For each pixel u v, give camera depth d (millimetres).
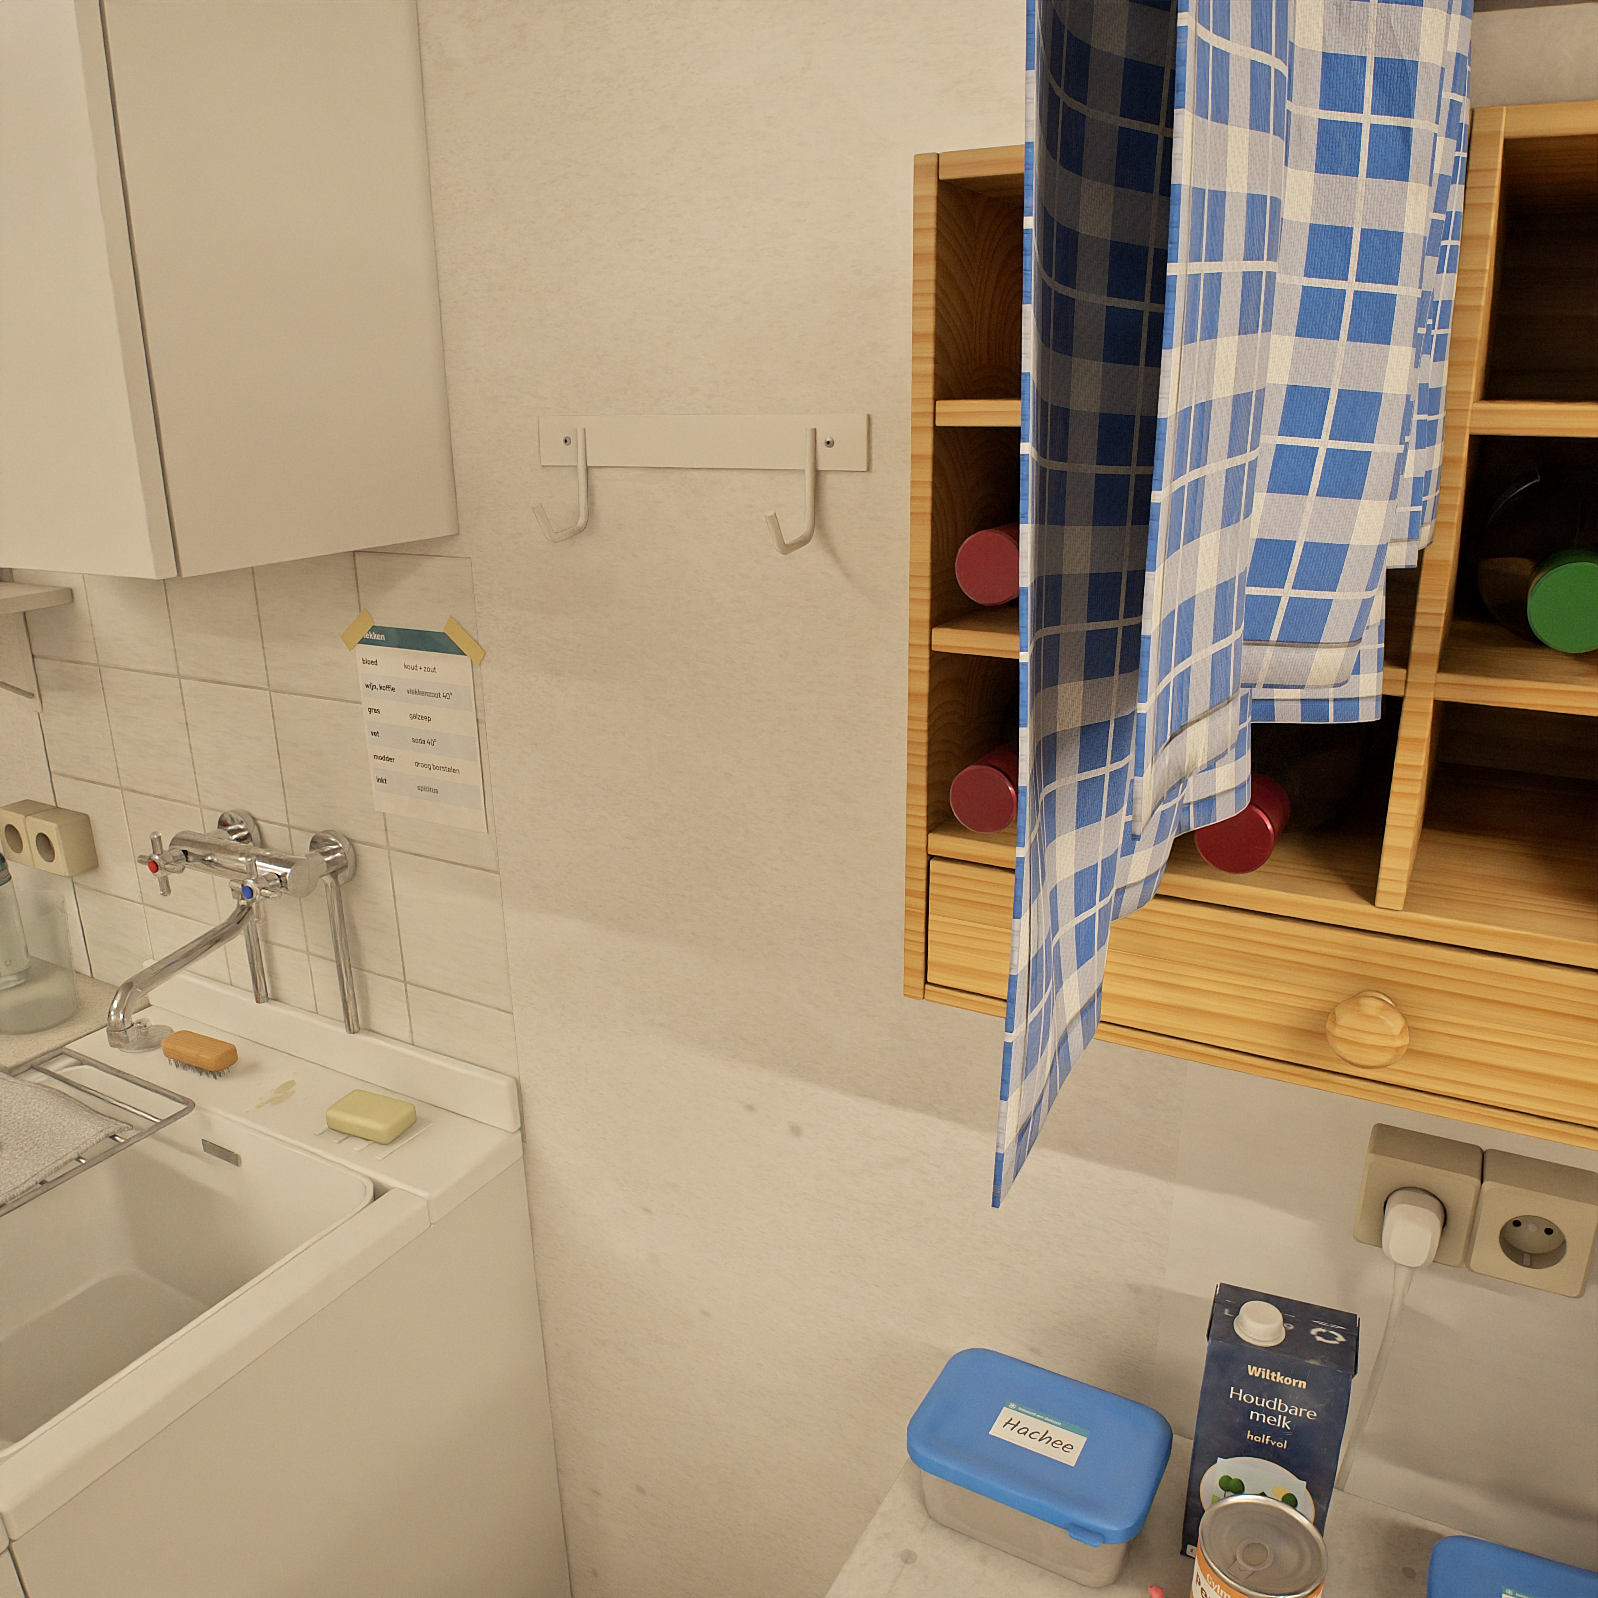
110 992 1595
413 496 1057
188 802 1428
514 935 1222
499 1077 1275
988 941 657
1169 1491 909
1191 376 179
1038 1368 931
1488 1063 550
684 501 989
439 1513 1264
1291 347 239
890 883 996
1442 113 326
